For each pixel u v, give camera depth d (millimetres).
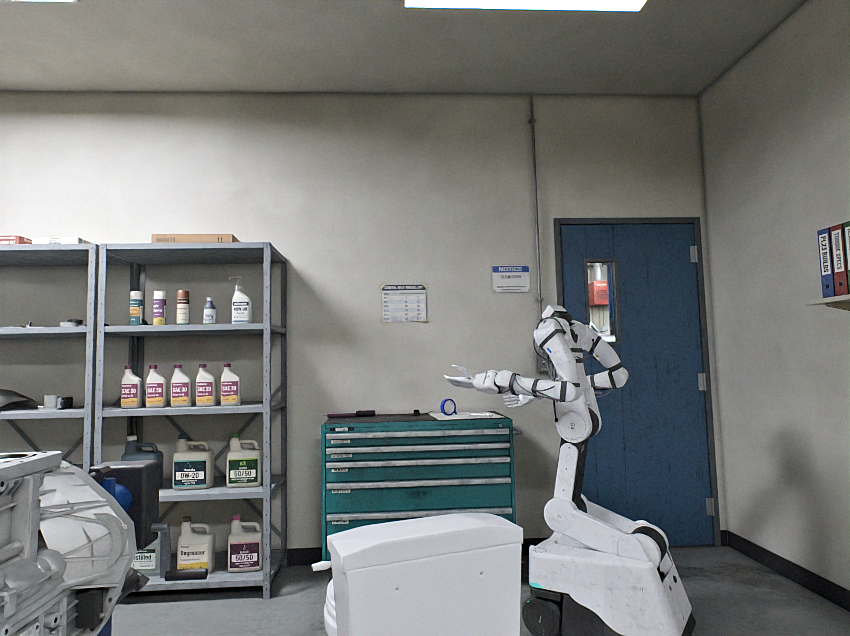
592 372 3442
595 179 3549
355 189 3450
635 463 3410
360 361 3362
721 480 3434
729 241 3336
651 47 3059
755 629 2356
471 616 1292
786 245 2857
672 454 3429
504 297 3449
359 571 1203
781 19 2831
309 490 3280
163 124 3412
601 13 2748
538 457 3378
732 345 3325
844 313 2499
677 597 2223
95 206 3345
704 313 3511
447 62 3165
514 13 2733
